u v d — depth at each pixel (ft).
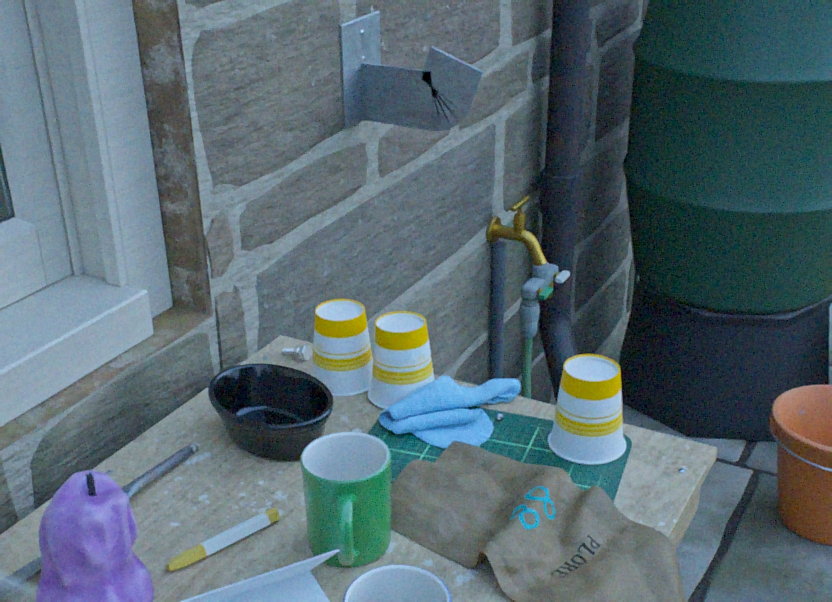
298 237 4.851
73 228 4.231
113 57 3.927
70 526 2.896
